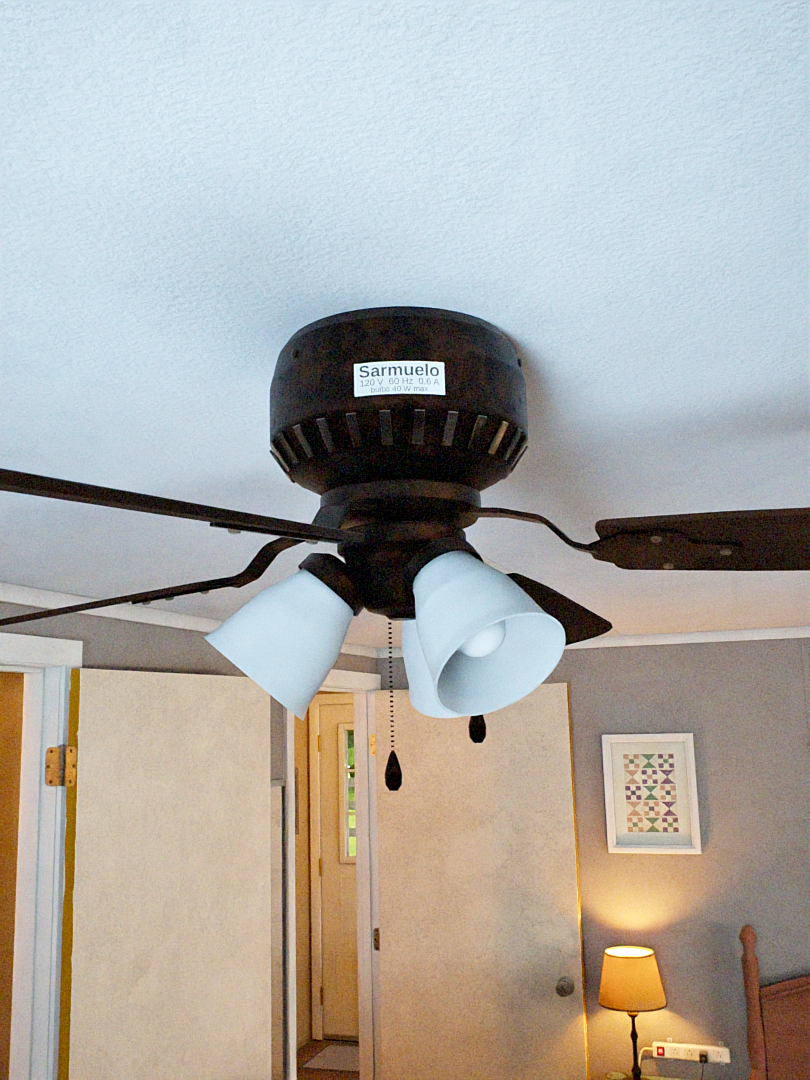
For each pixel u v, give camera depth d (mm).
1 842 3944
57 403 1046
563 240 721
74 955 2273
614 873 3915
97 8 479
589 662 4068
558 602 1182
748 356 961
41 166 611
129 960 2419
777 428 1203
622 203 672
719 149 611
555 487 1474
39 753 2366
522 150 607
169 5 478
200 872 2677
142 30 495
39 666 2341
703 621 3541
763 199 671
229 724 2848
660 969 3810
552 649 794
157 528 1695
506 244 725
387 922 4101
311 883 6446
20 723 4096
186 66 522
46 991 2278
